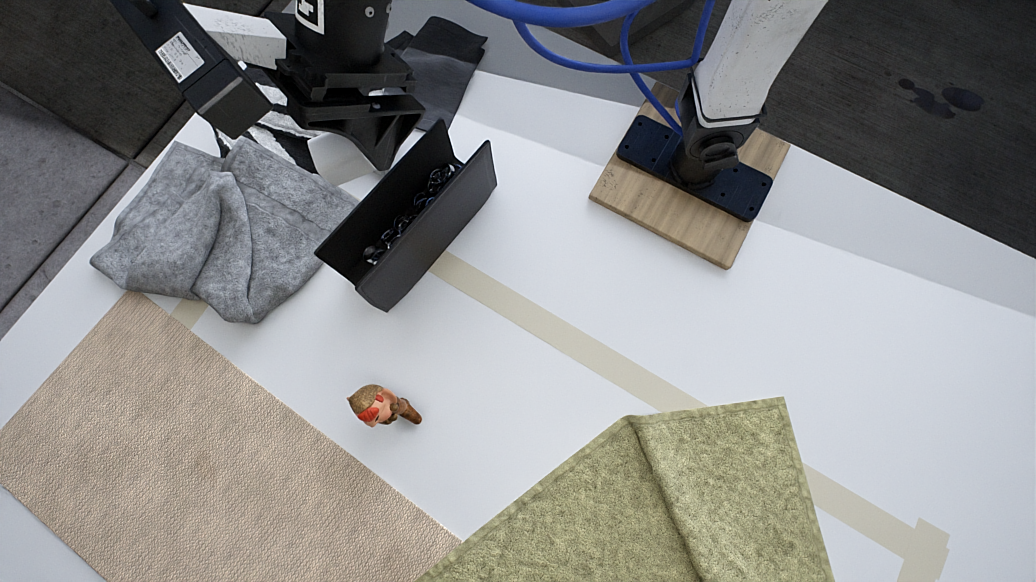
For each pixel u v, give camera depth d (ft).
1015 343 1.805
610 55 4.868
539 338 1.833
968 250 1.901
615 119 2.075
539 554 1.629
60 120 4.909
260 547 1.650
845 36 5.037
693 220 1.904
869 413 1.747
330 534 1.658
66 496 1.701
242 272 1.776
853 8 5.127
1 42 5.159
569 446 1.731
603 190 1.942
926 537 1.638
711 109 1.396
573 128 2.066
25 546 1.669
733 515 1.652
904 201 1.959
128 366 1.817
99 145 4.826
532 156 2.034
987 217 4.495
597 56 2.159
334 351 1.831
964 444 1.715
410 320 1.858
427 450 1.734
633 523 1.650
